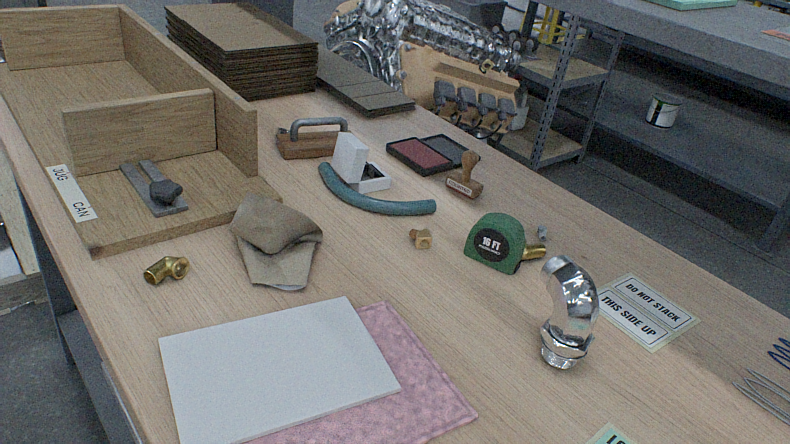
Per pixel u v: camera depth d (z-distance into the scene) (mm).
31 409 1462
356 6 2429
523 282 767
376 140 1075
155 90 1089
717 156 2924
